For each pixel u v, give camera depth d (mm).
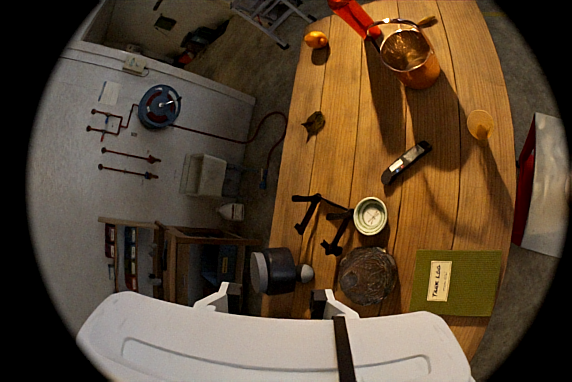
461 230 462
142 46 4718
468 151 472
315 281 718
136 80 1690
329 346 99
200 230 2211
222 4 3525
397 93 619
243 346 94
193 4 3409
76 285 1309
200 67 4376
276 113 2359
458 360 76
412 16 588
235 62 3245
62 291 1175
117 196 1680
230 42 3591
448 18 499
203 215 2315
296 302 753
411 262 534
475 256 415
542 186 427
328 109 783
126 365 56
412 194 562
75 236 1362
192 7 3501
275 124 2341
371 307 580
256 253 717
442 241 491
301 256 770
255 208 2355
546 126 415
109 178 1618
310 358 91
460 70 487
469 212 455
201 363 80
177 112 1837
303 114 858
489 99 432
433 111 542
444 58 520
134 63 1600
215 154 2376
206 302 133
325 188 747
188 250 1698
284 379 79
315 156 792
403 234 562
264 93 2563
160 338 85
